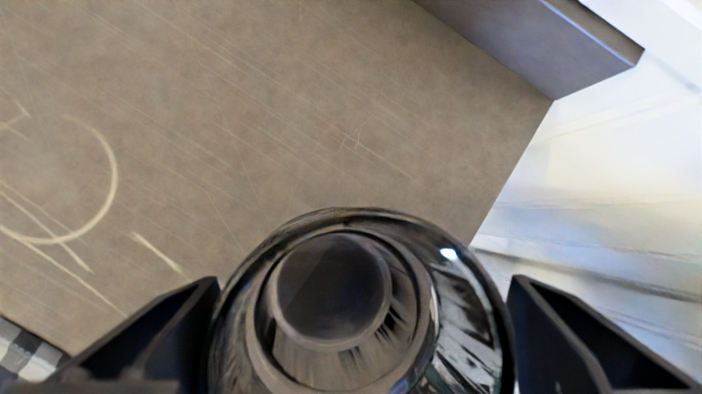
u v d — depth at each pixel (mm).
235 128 222
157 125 217
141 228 214
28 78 211
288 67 227
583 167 336
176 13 221
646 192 315
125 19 218
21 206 208
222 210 220
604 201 372
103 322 210
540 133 331
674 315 480
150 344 86
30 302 207
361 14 233
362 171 230
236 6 225
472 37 234
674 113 224
